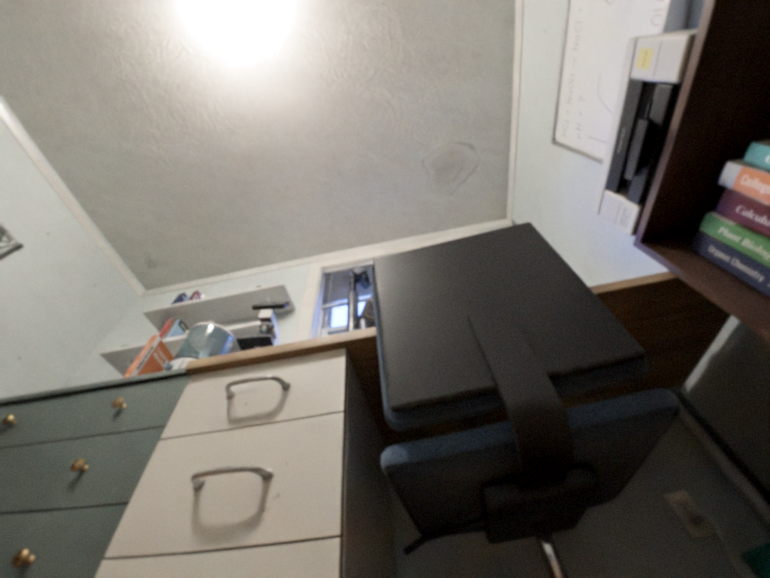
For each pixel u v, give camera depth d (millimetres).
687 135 543
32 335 1548
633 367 452
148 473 535
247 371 698
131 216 2035
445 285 631
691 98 504
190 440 577
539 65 1458
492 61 1681
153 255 2225
